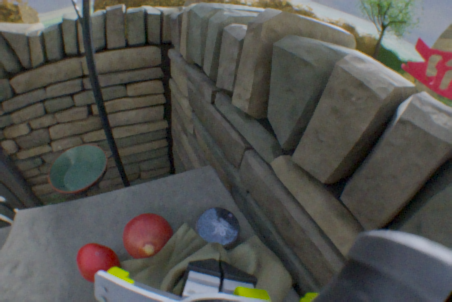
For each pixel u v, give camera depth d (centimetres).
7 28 36.0
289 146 26.5
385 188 13.8
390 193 13.4
